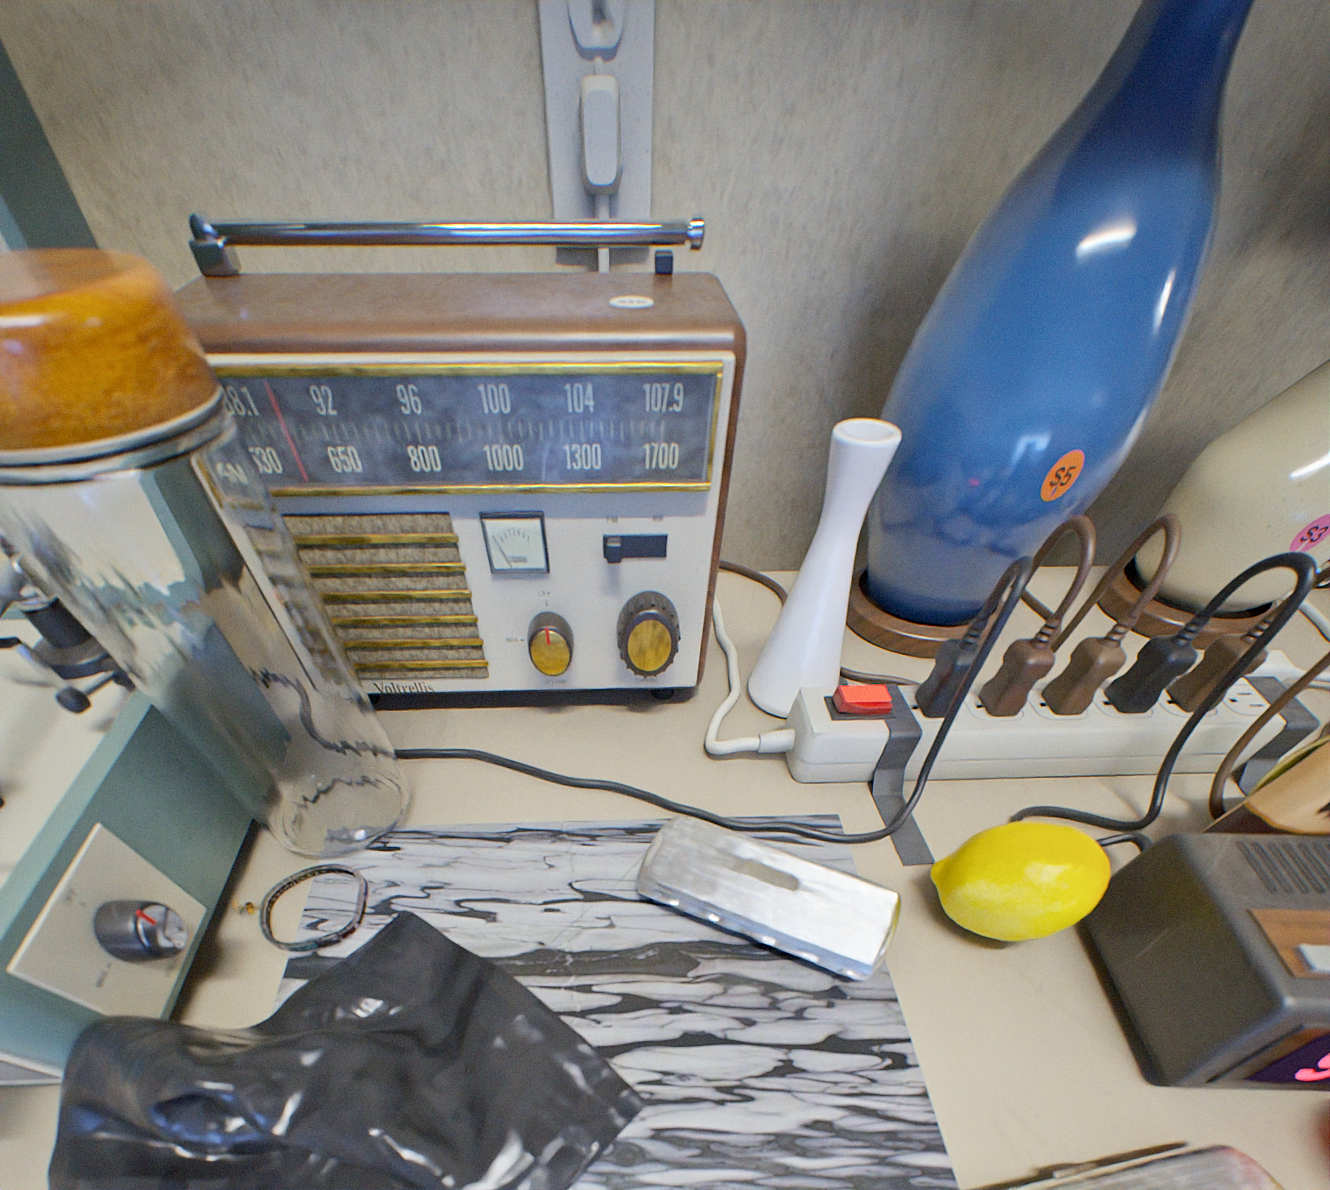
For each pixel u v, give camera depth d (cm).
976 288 26.0
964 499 30.2
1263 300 37.5
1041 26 28.6
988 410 27.3
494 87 29.5
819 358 39.1
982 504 30.0
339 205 32.6
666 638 29.7
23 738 22.0
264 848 29.6
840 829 30.3
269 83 29.1
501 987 21.7
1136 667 29.1
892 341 38.5
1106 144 22.3
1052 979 25.7
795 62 29.2
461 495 25.1
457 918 27.2
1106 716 30.1
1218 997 20.2
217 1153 21.0
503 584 28.5
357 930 26.7
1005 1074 23.3
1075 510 30.8
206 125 30.1
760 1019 24.5
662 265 24.6
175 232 33.2
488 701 36.1
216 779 26.4
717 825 30.4
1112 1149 21.8
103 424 14.0
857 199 33.1
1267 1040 19.4
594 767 32.9
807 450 43.6
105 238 33.3
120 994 20.8
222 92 29.3
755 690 35.0
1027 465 28.2
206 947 26.4
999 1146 21.8
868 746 29.9
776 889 25.2
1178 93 21.3
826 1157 21.5
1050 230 23.7
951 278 27.3
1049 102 30.5
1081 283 23.9
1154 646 28.1
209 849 25.8
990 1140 21.9
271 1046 18.9
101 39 27.9
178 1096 17.0
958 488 29.9
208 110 29.8
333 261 34.4
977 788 32.1
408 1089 19.6
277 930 26.9
